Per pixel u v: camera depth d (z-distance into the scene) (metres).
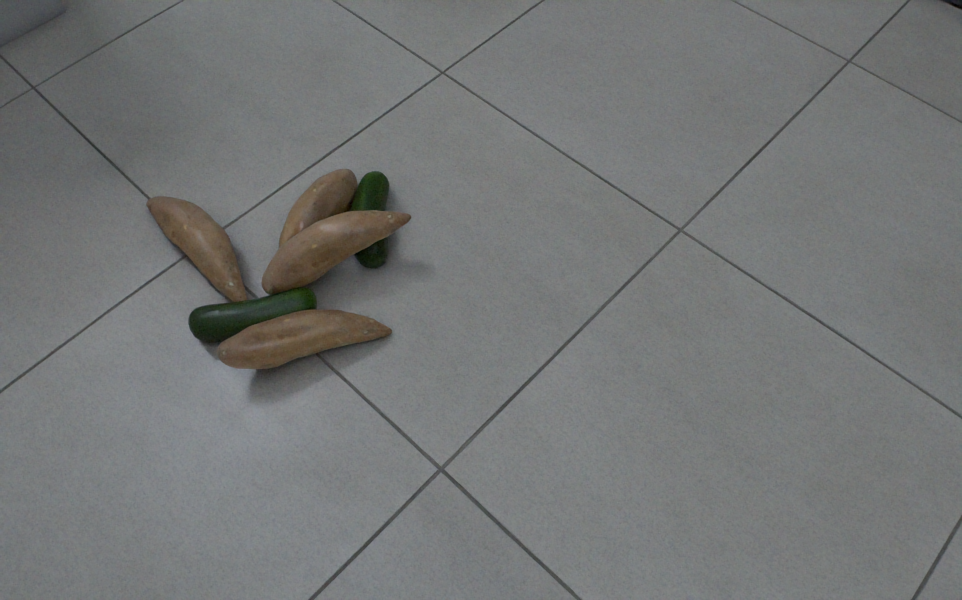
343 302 0.926
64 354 0.890
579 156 1.051
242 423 0.843
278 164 1.046
